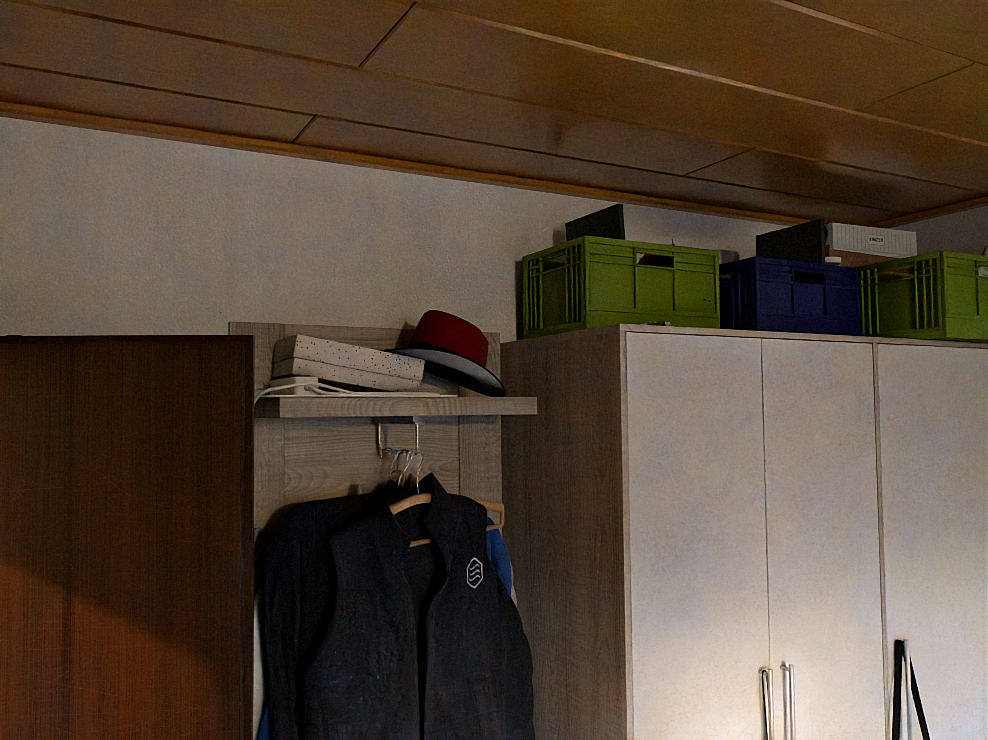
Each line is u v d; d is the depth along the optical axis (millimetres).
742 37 1443
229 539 1376
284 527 1743
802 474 2028
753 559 1937
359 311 2075
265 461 1918
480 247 2249
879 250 2588
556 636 1985
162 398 1381
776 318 2144
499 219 2282
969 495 2345
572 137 1959
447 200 2208
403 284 2135
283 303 1984
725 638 1884
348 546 1740
